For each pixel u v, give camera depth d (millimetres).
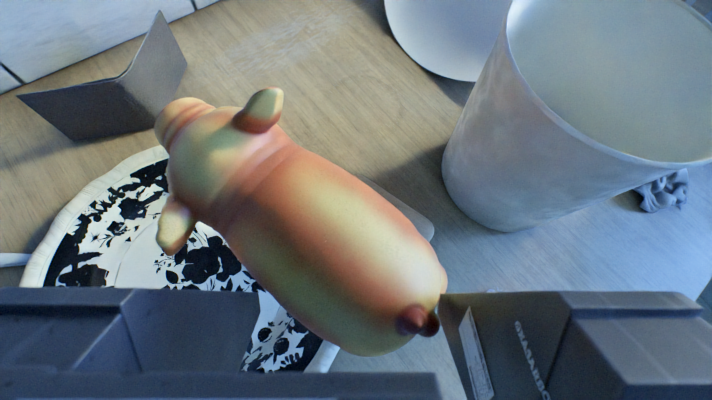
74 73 370
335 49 417
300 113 377
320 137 367
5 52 324
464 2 414
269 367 266
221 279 296
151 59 321
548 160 216
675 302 64
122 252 297
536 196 255
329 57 411
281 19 427
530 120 205
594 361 56
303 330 277
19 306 60
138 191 308
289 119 372
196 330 90
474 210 326
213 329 101
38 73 355
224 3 429
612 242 352
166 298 75
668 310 62
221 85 381
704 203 381
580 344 60
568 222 356
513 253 337
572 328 62
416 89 405
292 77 395
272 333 282
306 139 365
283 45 412
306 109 379
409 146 373
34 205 312
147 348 68
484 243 338
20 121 342
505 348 88
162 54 338
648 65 267
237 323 122
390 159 365
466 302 117
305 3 442
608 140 309
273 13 430
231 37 409
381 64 414
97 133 338
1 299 61
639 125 281
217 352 104
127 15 369
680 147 236
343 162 358
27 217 308
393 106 392
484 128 251
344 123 377
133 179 310
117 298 61
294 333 277
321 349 269
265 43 410
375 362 289
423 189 355
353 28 433
